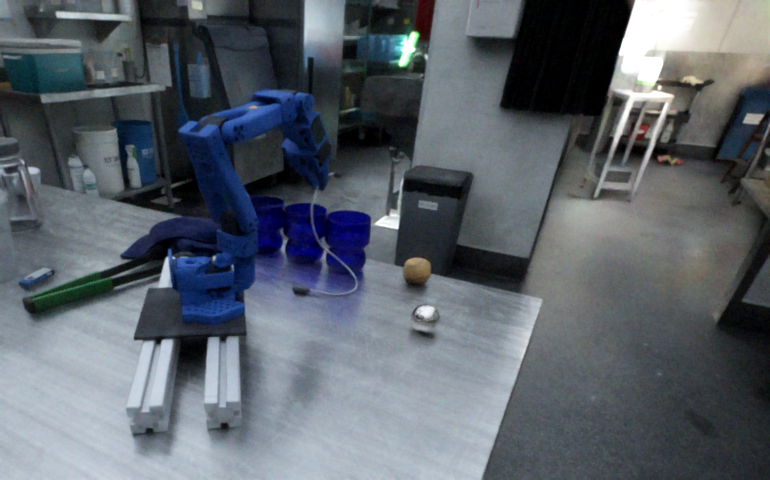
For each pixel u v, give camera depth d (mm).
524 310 823
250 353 691
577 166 5727
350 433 560
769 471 1718
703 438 1852
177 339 686
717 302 2826
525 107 2508
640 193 4793
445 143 2823
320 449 537
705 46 5824
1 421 560
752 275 2429
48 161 3425
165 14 3575
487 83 2580
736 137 5858
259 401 603
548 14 2274
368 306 819
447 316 798
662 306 2764
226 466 512
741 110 5724
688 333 2516
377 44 6118
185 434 551
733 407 2015
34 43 2637
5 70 2991
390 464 521
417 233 2873
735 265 3305
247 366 665
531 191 2728
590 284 2985
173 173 4272
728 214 4286
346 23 6191
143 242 1020
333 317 785
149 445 535
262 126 591
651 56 6092
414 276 874
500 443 1799
